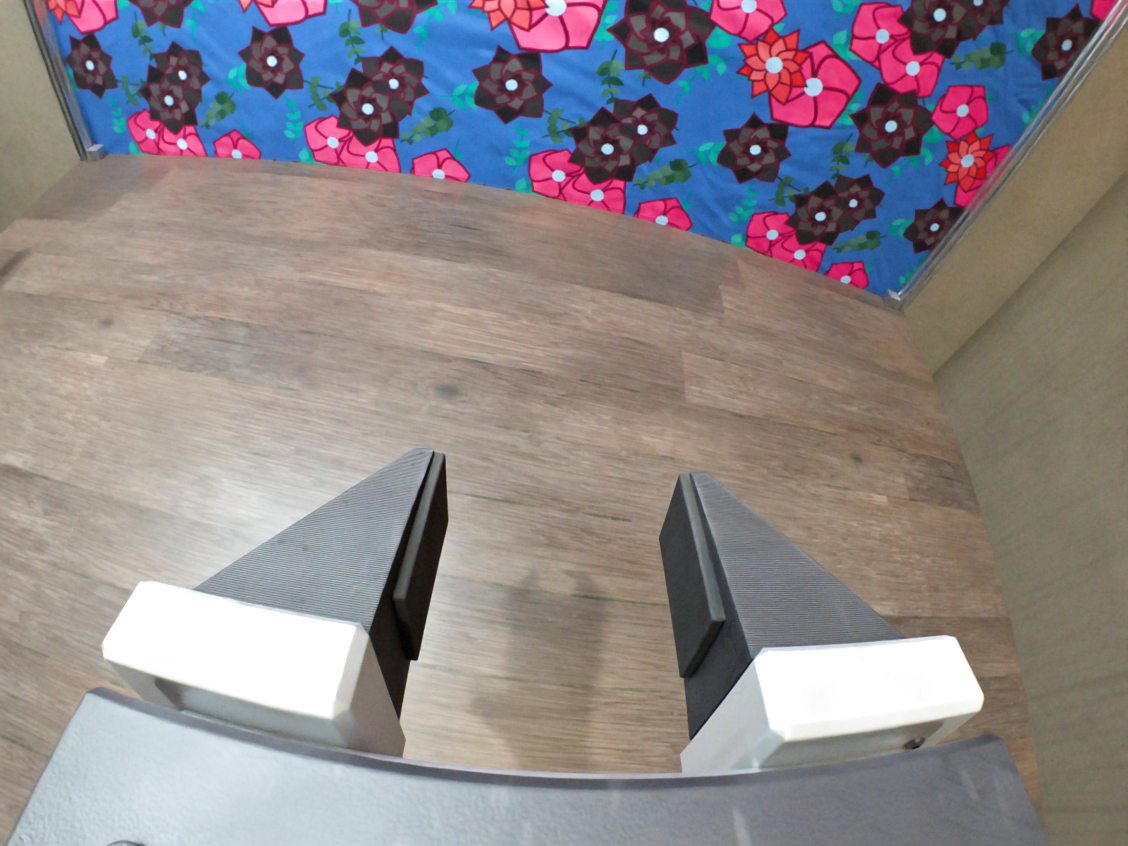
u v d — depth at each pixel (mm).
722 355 789
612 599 546
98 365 551
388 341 671
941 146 719
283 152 850
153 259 669
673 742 471
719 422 713
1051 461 927
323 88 746
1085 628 755
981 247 991
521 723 457
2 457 449
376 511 75
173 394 558
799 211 895
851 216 882
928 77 626
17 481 441
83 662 373
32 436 475
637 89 741
